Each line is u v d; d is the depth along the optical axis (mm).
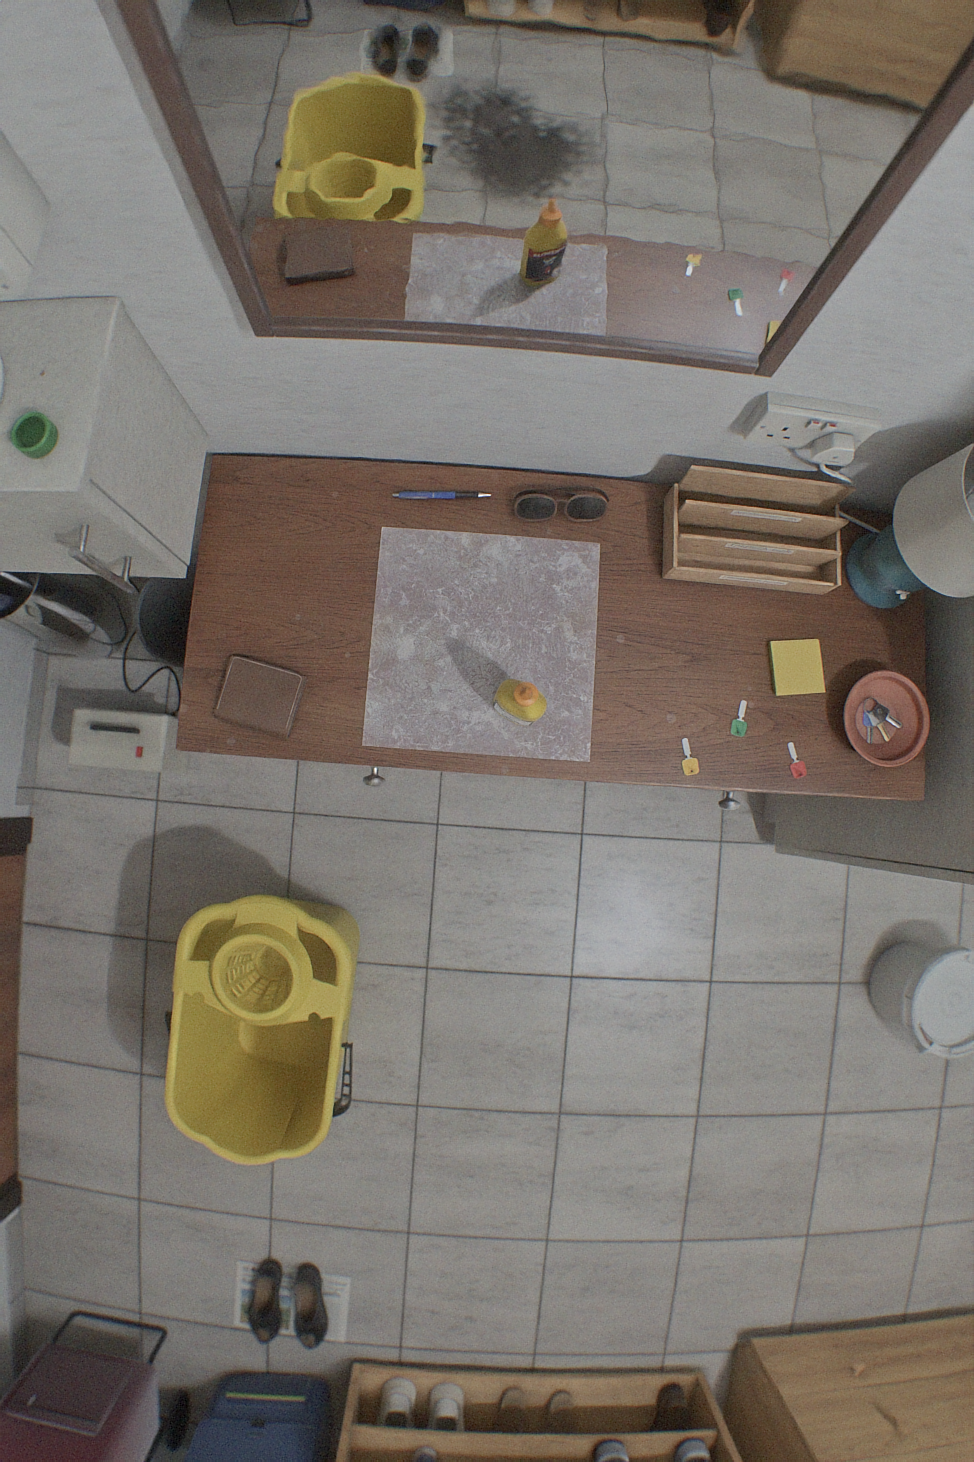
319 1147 1789
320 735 1093
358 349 857
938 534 848
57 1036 1810
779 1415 1424
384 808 1877
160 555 971
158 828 1868
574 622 1110
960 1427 1256
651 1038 1823
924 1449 1210
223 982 1391
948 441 915
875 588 1087
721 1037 1824
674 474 1134
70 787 1876
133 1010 1820
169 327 816
